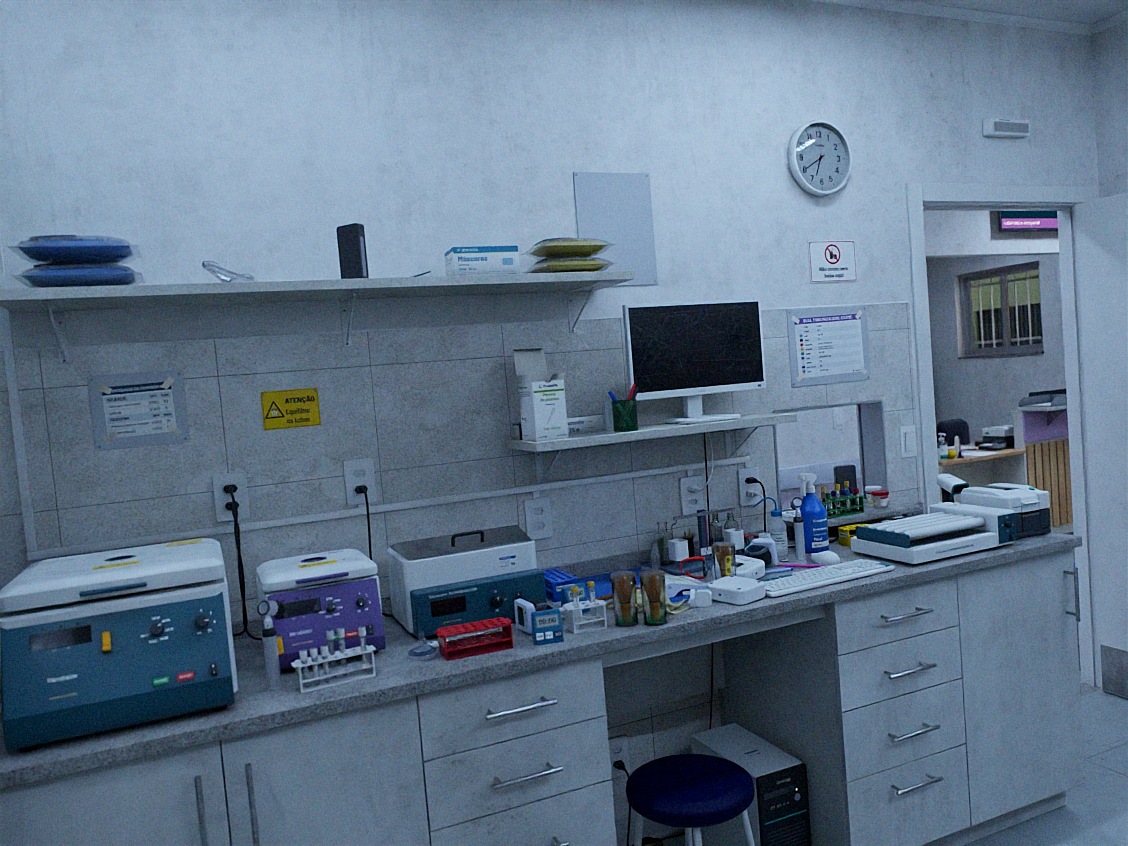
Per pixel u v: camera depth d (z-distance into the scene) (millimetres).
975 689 2545
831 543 2873
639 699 2745
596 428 2655
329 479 2398
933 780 2428
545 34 2634
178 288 2012
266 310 2326
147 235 2209
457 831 1918
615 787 2771
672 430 2547
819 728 2441
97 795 1634
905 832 2445
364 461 2425
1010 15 3378
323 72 2375
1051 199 3510
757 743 2637
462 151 2536
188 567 1782
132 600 1739
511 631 2018
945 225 5444
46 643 1664
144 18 2198
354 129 2411
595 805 2053
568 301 2674
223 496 2279
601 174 2711
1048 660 2668
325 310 2388
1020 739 2624
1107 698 3608
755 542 2619
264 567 2126
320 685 1859
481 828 1940
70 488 2148
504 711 1916
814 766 2479
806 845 2481
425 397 2502
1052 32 3515
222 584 1807
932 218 5400
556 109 2652
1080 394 3674
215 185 2271
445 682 1871
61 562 1933
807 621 2444
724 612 2172
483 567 2231
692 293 2857
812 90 3038
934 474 3280
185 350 2247
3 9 2077
